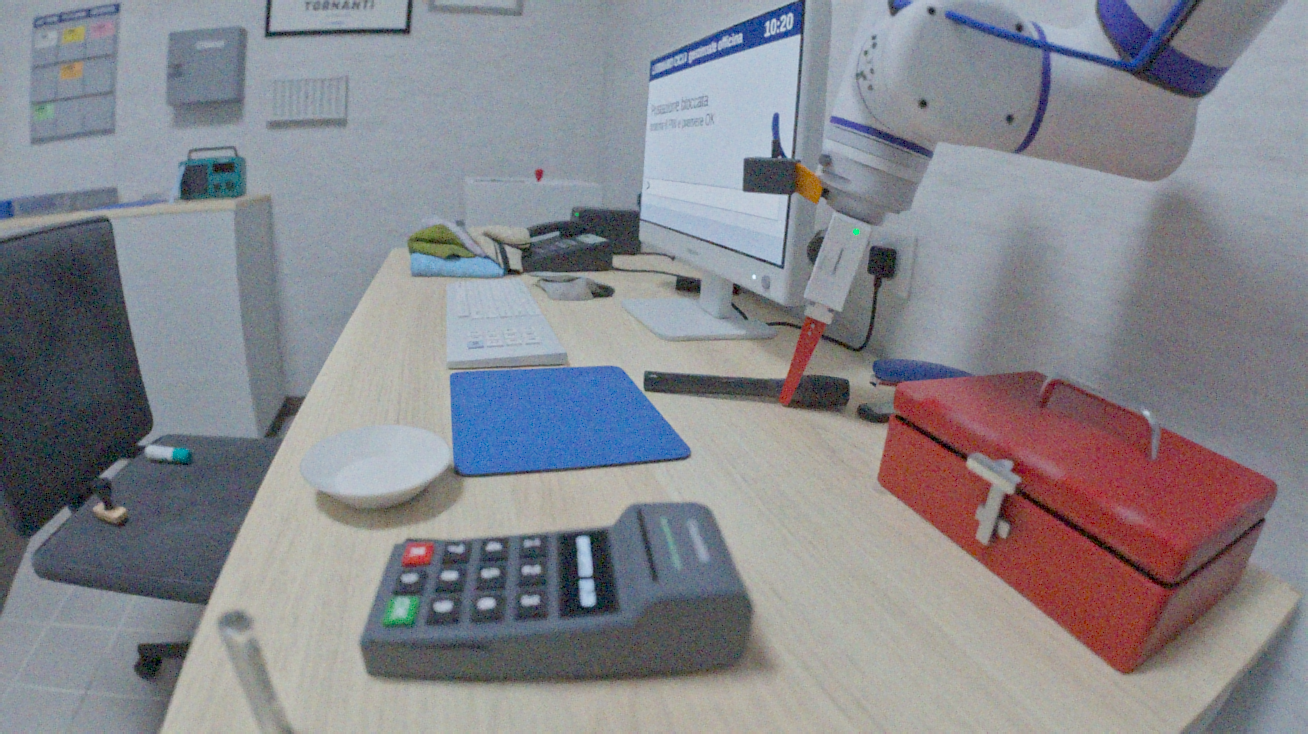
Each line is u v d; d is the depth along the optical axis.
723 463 0.487
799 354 0.576
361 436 0.437
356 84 1.917
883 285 0.796
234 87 1.696
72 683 0.798
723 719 0.242
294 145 1.907
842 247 0.510
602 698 0.251
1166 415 0.424
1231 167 0.349
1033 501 0.353
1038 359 0.566
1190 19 0.231
